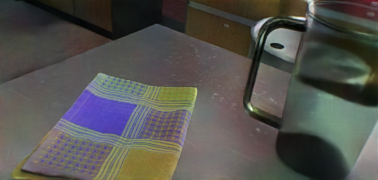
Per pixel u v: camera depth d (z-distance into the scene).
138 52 0.682
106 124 0.466
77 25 3.064
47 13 3.234
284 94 0.599
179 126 0.469
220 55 0.705
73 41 2.787
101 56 0.654
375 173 0.452
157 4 3.070
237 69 0.661
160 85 0.586
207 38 2.232
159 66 0.642
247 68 0.668
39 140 0.445
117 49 0.685
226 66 0.667
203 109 0.538
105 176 0.382
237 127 0.507
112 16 2.679
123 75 0.602
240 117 0.529
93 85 0.529
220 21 2.125
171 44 0.728
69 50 2.650
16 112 0.489
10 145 0.433
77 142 0.430
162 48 0.708
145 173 0.389
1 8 3.232
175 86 0.588
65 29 2.969
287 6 1.845
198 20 2.218
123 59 0.652
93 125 0.463
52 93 0.537
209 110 0.537
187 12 2.246
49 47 2.661
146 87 0.553
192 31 2.281
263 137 0.493
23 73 2.311
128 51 0.682
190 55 0.693
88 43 2.782
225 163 0.442
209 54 0.704
